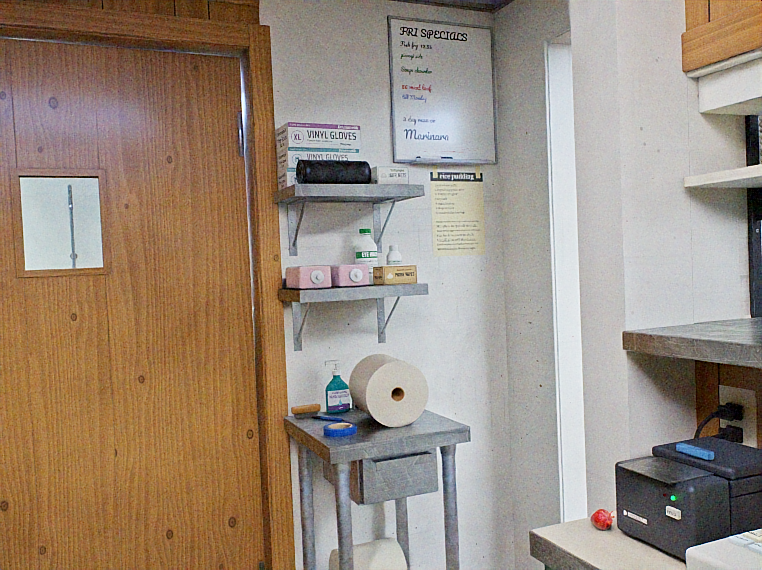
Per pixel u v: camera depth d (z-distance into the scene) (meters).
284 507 2.274
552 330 2.343
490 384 2.596
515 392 2.584
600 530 1.092
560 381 2.342
